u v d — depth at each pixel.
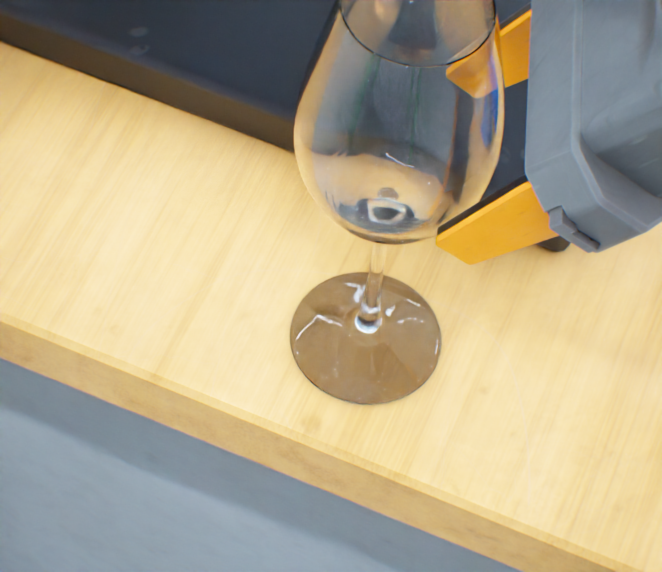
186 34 0.920
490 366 0.864
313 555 1.099
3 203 0.896
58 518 1.207
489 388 0.858
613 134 0.655
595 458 0.842
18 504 1.216
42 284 0.873
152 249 0.887
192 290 0.876
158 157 0.916
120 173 0.909
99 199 0.900
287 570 1.129
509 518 0.824
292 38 0.923
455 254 0.729
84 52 0.923
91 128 0.923
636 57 0.656
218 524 1.118
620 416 0.854
